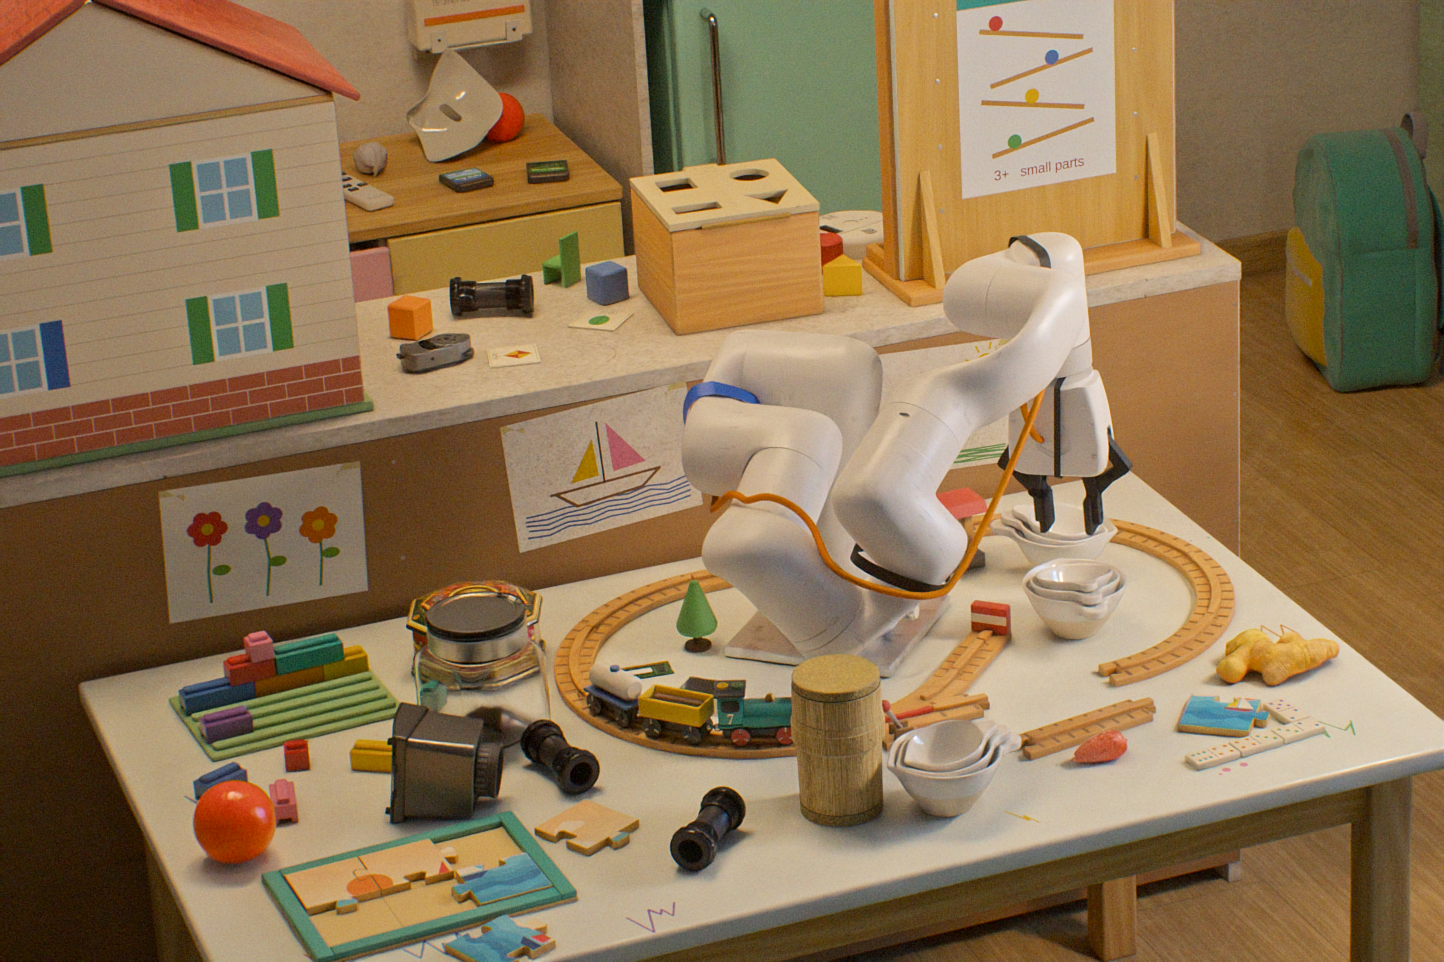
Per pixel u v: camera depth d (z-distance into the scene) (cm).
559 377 391.8
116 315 370.9
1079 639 378.0
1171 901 443.2
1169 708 362.8
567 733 363.1
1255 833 354.4
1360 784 350.6
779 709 355.4
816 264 404.0
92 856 387.5
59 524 373.5
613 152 553.7
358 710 367.2
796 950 338.8
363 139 570.5
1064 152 412.7
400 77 572.1
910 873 334.6
